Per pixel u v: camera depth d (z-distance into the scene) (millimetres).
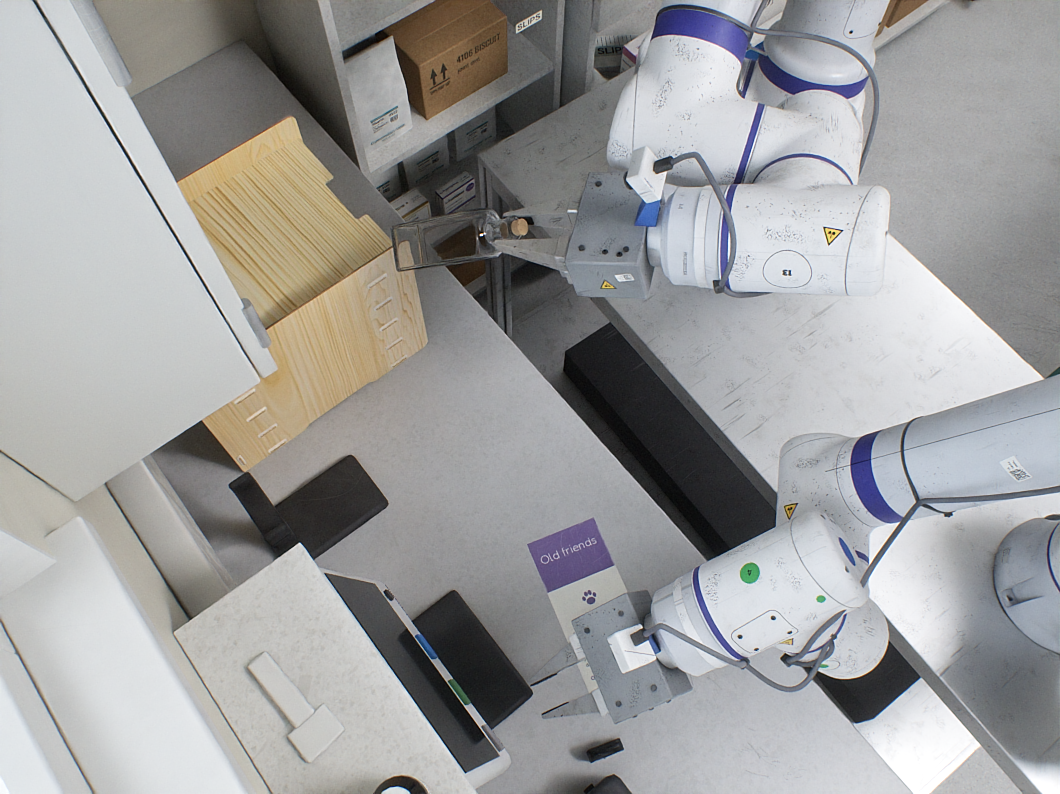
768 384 1418
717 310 1475
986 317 2410
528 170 1594
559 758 1108
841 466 951
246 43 1608
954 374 1427
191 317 729
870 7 1166
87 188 569
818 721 1127
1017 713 1211
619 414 2013
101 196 581
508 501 1248
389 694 815
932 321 1467
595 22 1670
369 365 1277
